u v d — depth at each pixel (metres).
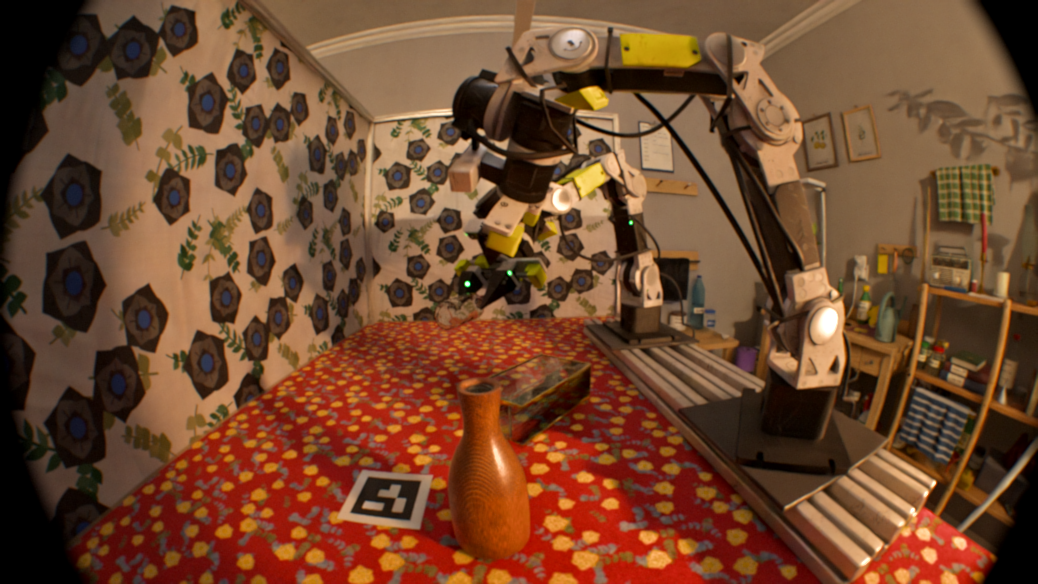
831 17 0.836
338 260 0.824
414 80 1.698
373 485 0.290
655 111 0.293
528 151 0.300
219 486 0.211
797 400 0.248
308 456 0.317
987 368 0.285
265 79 0.396
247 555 0.145
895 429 0.626
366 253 1.024
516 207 0.336
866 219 1.071
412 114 0.976
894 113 0.714
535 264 0.489
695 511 0.245
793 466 0.211
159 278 0.234
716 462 0.302
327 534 0.206
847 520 0.132
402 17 1.478
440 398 0.521
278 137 0.488
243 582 0.116
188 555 0.106
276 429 0.360
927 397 0.495
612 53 0.251
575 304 1.134
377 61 1.651
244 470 0.254
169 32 0.135
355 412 0.448
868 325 1.008
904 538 0.095
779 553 0.162
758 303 2.027
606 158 0.601
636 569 0.190
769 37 1.356
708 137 1.876
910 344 0.712
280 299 0.547
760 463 0.237
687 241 1.961
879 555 0.097
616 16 1.561
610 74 0.285
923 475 0.119
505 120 0.295
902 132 0.704
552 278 1.115
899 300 0.883
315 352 0.681
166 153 0.216
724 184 1.928
